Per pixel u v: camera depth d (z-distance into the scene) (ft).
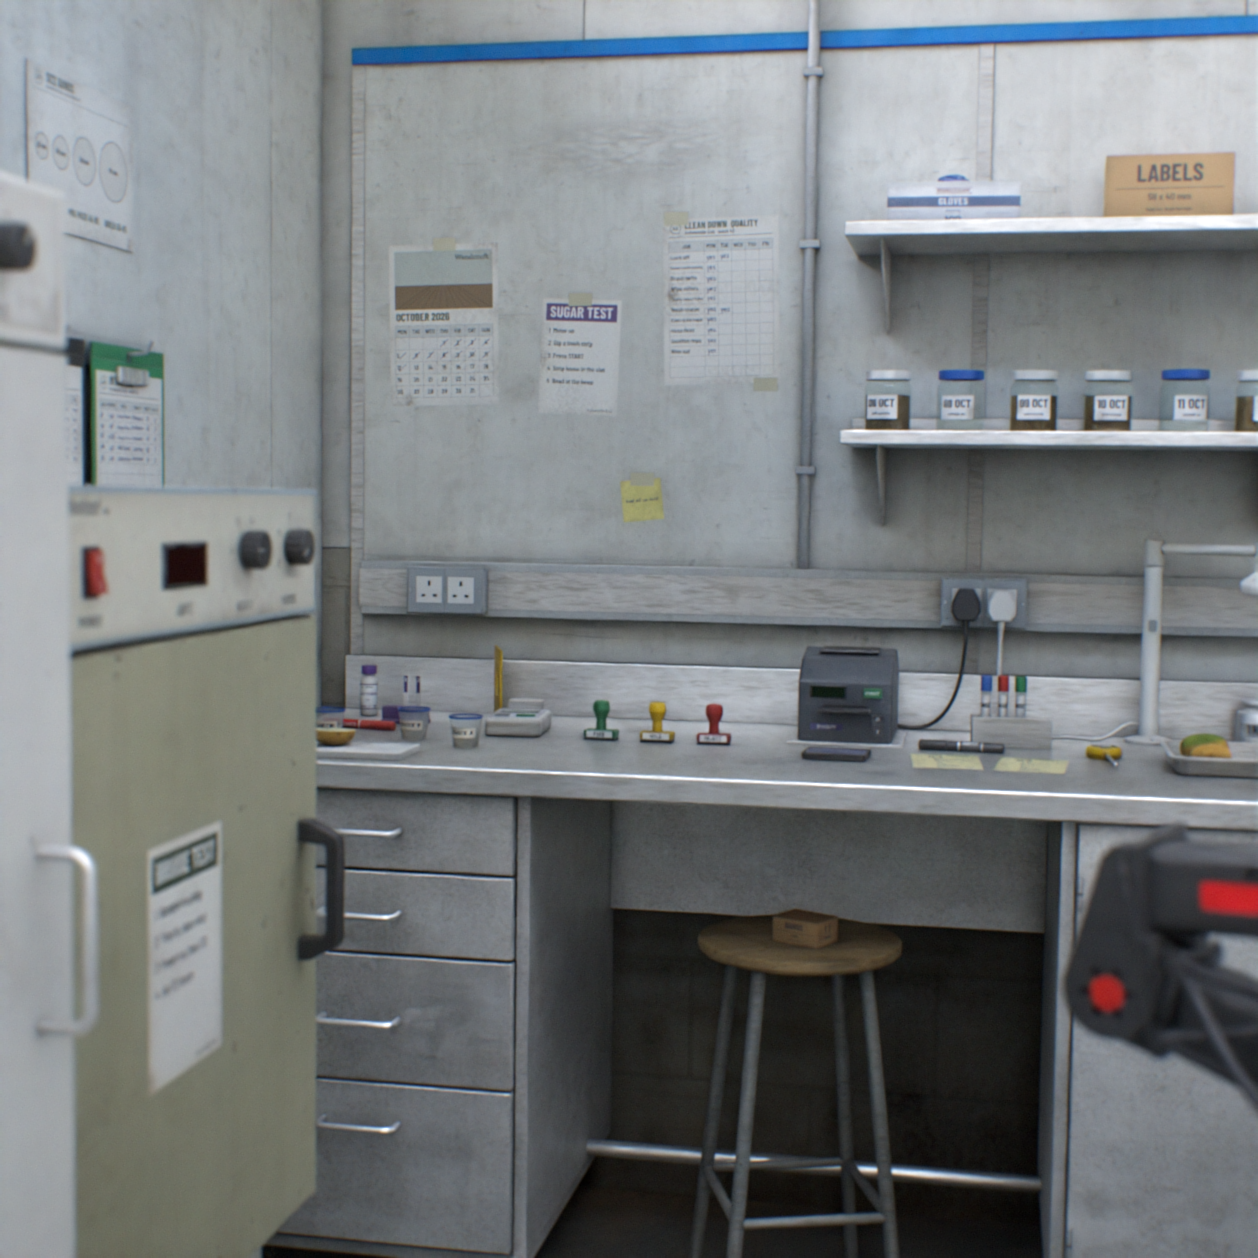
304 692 6.148
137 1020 4.995
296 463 10.964
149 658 5.009
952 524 10.634
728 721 10.863
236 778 5.611
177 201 9.290
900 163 10.557
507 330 11.081
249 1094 5.776
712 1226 10.769
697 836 10.905
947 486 10.625
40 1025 4.081
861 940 9.353
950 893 10.631
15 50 7.734
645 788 8.760
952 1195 10.908
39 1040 4.088
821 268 10.686
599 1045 10.824
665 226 10.849
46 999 4.114
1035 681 10.495
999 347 10.516
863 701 9.887
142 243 8.924
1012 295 10.482
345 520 11.382
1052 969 9.241
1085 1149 8.541
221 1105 5.565
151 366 8.893
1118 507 10.444
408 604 11.040
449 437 11.197
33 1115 4.071
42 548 4.044
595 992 10.672
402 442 11.258
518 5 10.955
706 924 11.098
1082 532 10.492
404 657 11.238
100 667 4.734
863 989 9.209
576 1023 10.193
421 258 11.156
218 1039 5.527
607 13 10.853
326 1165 9.301
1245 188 10.196
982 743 9.687
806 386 10.678
